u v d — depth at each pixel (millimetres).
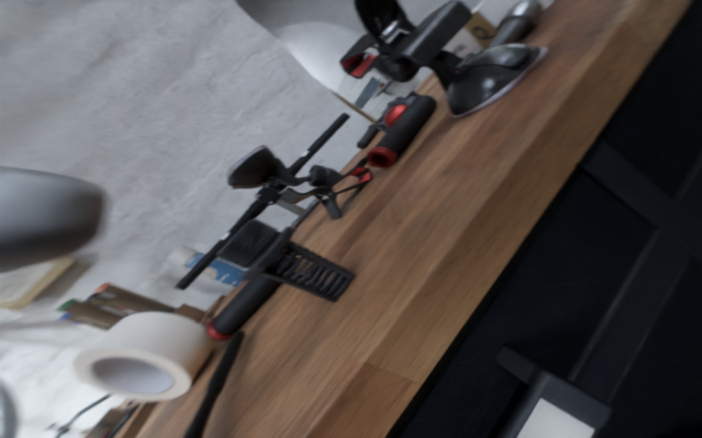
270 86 937
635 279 165
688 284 180
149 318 250
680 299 178
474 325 133
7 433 568
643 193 165
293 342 136
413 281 93
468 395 133
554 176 104
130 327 238
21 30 614
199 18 783
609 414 102
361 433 84
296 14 1969
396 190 191
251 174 237
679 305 178
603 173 155
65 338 821
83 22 663
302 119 1019
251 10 1947
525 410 108
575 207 151
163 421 229
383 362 85
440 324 91
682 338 179
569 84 109
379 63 208
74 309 598
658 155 170
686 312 180
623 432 164
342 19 1868
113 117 753
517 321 141
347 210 277
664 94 171
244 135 940
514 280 140
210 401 138
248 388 138
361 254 152
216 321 253
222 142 915
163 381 259
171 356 226
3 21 594
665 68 171
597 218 156
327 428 81
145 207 849
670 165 174
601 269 157
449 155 158
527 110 121
